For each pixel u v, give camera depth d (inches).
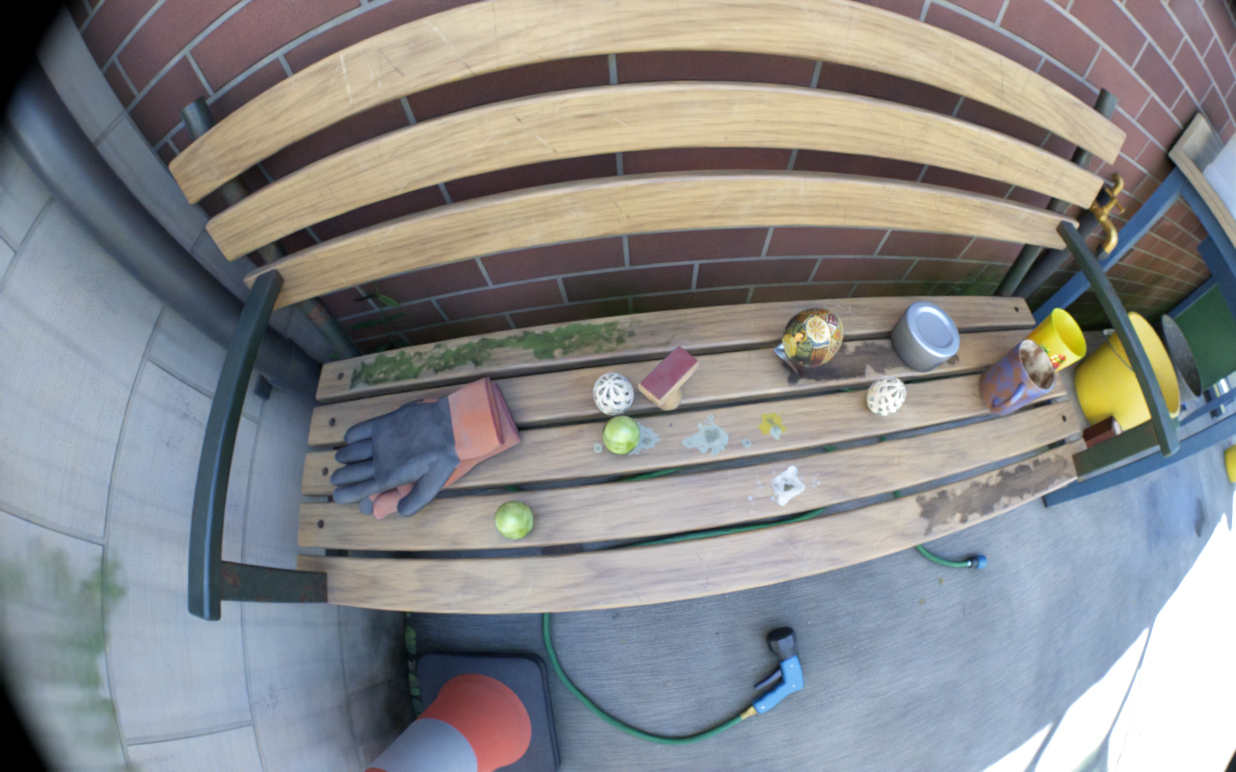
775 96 11.04
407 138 10.47
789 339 16.87
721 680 27.10
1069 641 24.46
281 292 14.01
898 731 23.89
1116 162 13.19
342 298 21.58
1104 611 24.87
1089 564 27.70
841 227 22.29
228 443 10.01
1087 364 28.60
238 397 10.75
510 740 20.99
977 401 18.15
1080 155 11.83
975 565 28.64
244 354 11.19
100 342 6.12
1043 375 15.51
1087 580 26.97
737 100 11.17
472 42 8.40
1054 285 28.70
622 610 29.55
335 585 14.51
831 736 24.43
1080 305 32.77
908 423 17.71
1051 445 18.40
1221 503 25.68
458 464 15.55
